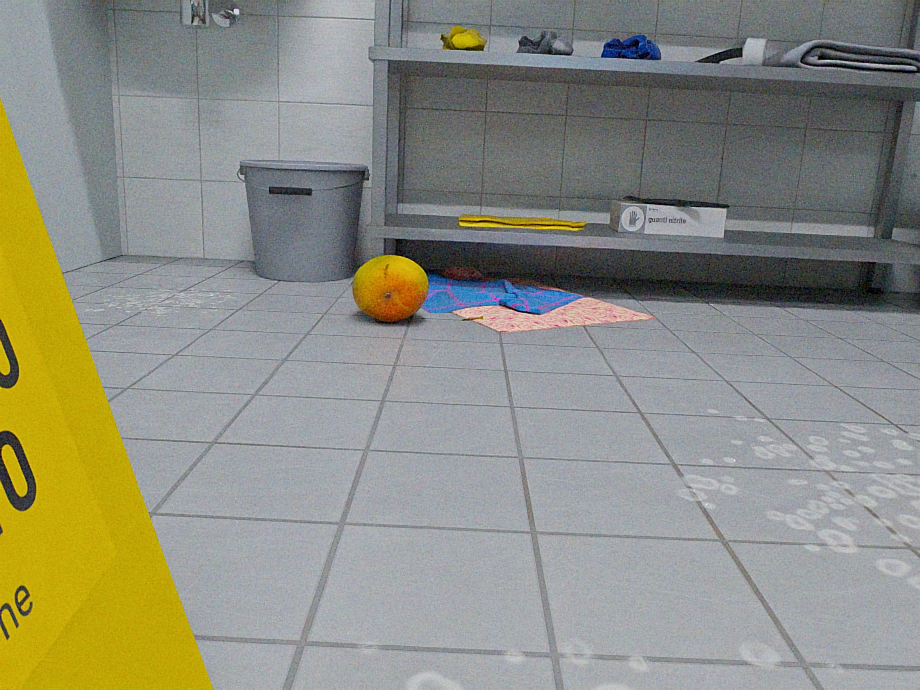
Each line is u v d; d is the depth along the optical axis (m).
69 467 0.276
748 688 0.456
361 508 0.662
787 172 1.910
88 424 0.298
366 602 0.526
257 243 1.724
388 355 1.149
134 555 0.311
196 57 1.855
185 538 0.598
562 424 0.892
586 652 0.484
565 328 1.382
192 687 0.336
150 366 1.038
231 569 0.558
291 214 1.657
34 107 1.539
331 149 1.907
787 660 0.484
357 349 1.175
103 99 1.832
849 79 1.532
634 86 1.846
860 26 1.820
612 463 0.785
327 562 0.574
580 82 1.815
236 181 1.930
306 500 0.672
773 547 0.627
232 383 0.983
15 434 0.248
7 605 0.224
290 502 0.667
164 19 1.833
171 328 1.248
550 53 1.665
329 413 0.891
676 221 1.716
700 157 1.903
